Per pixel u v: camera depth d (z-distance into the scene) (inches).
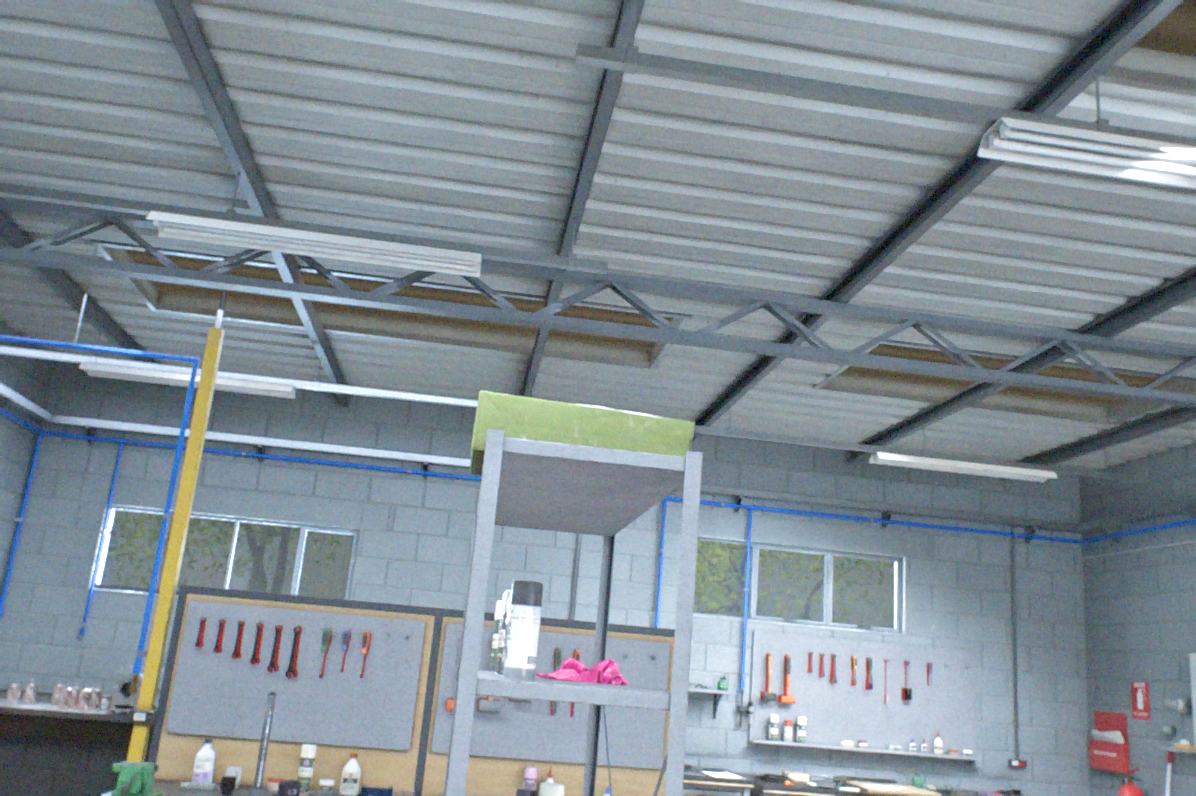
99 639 280.39
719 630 304.27
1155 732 283.11
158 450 294.78
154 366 246.54
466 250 158.34
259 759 157.01
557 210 170.16
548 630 194.59
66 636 279.44
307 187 171.86
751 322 218.70
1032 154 113.28
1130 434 267.84
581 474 87.35
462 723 75.07
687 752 294.46
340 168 163.43
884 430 294.81
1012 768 306.23
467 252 156.94
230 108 144.58
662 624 302.39
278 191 172.02
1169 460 290.27
